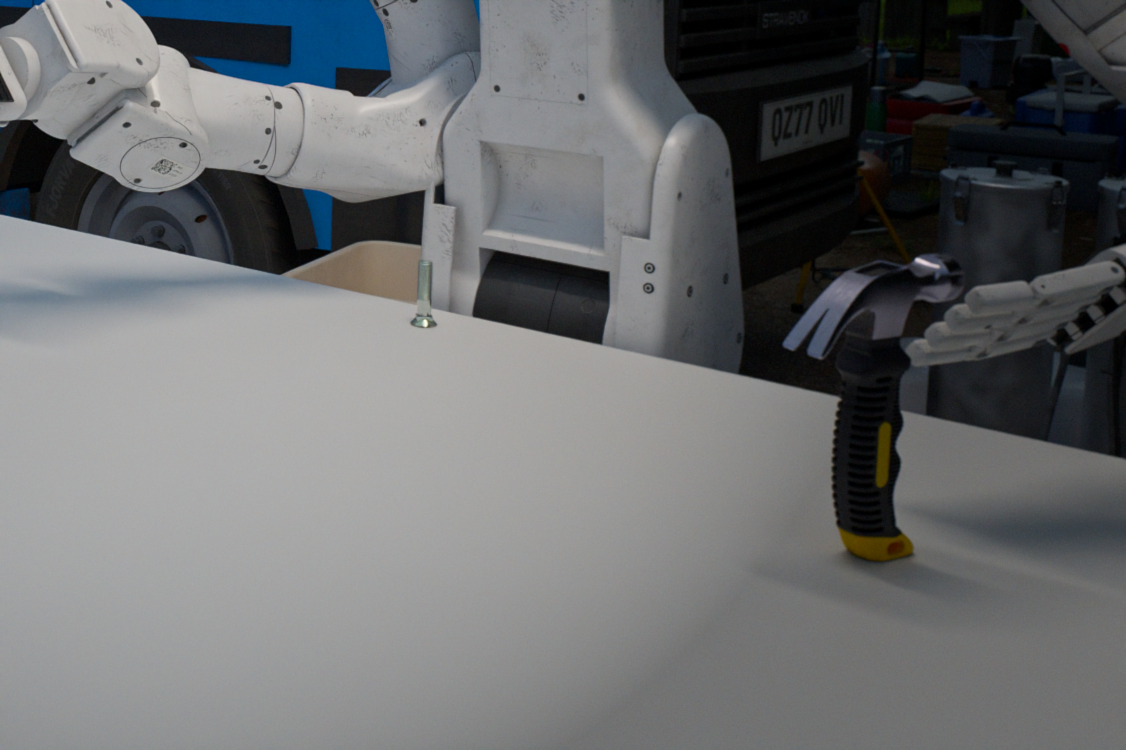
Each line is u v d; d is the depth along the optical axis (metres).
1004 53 10.328
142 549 0.771
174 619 0.695
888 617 0.707
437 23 1.336
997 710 0.624
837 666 0.659
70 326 1.188
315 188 1.311
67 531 0.792
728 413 0.999
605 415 0.991
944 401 2.149
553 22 1.178
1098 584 0.745
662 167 1.138
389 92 1.382
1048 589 0.739
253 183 2.958
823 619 0.704
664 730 0.605
